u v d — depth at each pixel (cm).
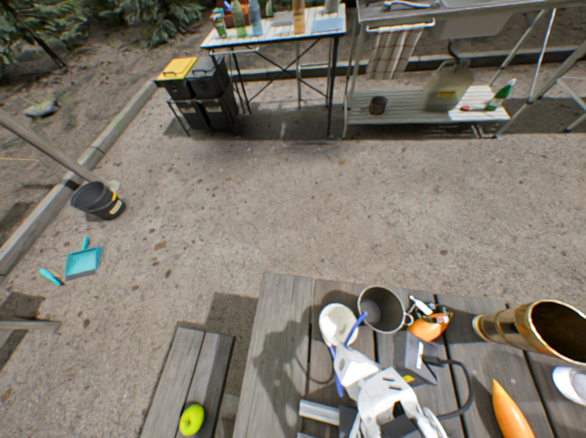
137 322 127.1
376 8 119.0
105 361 118.2
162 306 130.1
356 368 25.3
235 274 134.7
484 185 144.4
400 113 169.1
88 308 135.6
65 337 128.1
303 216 150.7
